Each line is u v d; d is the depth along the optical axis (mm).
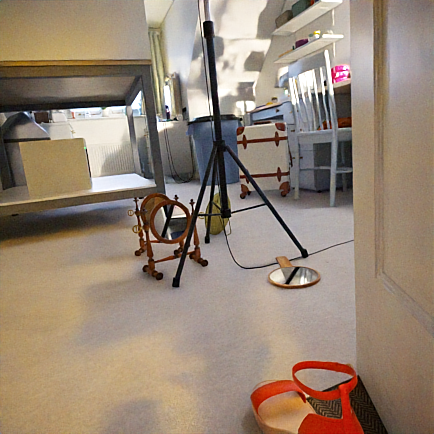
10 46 1624
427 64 309
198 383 635
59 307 1015
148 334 820
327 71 1912
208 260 1309
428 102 313
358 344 586
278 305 904
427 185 326
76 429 554
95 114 5207
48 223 2384
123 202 3067
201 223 1946
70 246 1706
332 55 3168
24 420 583
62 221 2410
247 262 1248
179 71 4523
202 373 661
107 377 676
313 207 2100
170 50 4779
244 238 1562
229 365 678
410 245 370
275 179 2537
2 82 1956
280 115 3343
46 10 1651
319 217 1830
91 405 604
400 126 371
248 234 1624
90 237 1857
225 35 3850
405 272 389
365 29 443
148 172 5453
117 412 582
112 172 5162
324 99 2001
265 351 712
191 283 1103
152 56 5032
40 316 968
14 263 1505
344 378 612
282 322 818
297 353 696
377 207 456
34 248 1733
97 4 1718
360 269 542
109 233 1910
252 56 4210
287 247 1377
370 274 498
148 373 676
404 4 342
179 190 3562
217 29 3757
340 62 3086
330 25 3132
